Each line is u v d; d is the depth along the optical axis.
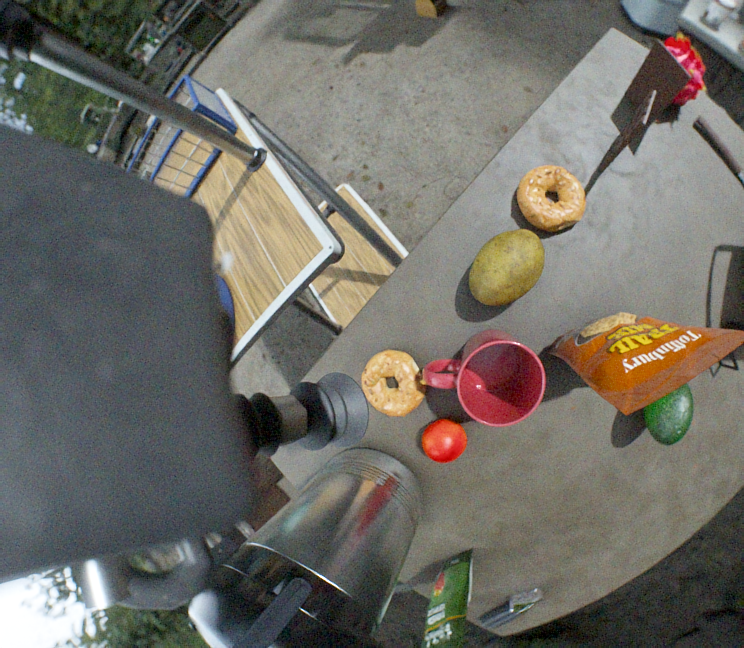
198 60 2.457
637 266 0.225
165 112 0.205
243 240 0.401
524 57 1.021
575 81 0.234
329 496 0.228
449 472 0.307
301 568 0.132
